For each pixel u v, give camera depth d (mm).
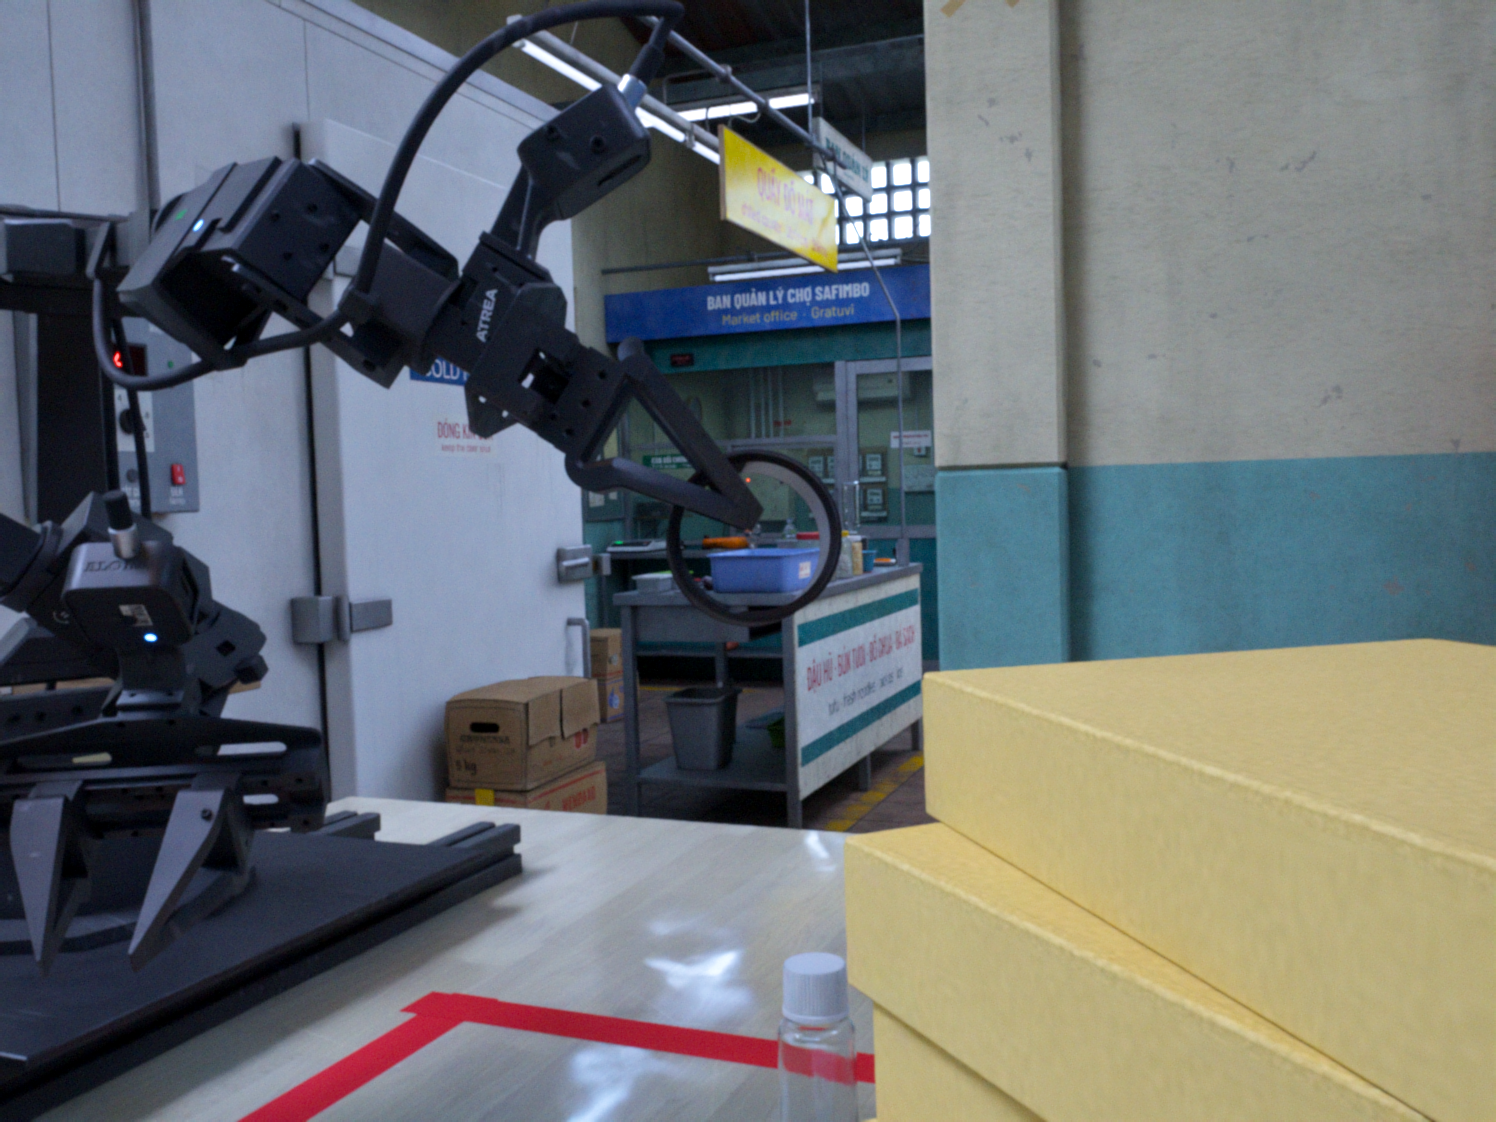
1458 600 1861
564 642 3489
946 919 362
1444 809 238
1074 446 2041
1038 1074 325
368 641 2726
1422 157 1845
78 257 682
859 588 5252
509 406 451
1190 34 1946
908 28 8869
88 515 629
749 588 4609
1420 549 1875
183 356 2281
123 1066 708
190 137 2394
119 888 828
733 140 4829
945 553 2073
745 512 509
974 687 402
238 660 669
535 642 3350
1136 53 1975
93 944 778
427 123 472
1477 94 1817
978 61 2011
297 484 2650
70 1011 679
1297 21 1893
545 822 1239
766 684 8501
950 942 360
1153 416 1996
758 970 836
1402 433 1874
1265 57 1911
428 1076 695
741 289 8482
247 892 881
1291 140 1905
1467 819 231
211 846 553
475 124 3266
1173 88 1959
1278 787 259
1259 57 1914
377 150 2771
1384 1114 230
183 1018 747
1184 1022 276
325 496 2672
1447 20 1825
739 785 4634
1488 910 206
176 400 2265
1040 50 1976
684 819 4997
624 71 9163
